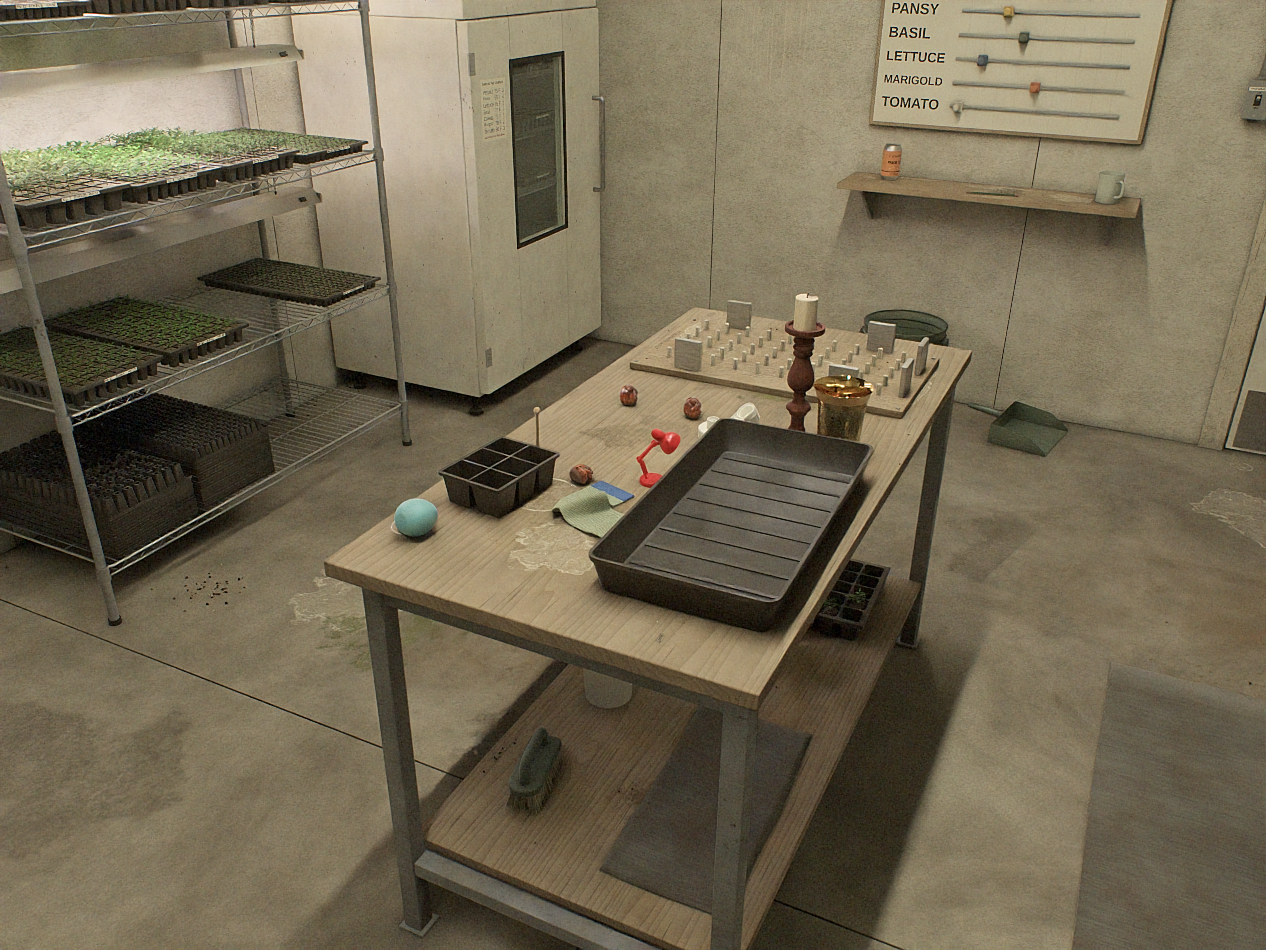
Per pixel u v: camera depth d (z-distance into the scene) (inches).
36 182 95.33
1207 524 131.34
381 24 139.29
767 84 159.21
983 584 118.82
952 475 143.10
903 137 153.42
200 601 115.06
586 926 68.84
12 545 124.64
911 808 88.03
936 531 129.47
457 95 138.41
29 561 122.29
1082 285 150.50
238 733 95.96
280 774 91.28
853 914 78.40
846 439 74.47
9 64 112.68
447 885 72.65
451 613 59.51
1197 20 131.94
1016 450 150.25
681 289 179.67
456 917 78.00
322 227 157.98
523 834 74.87
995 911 78.70
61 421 100.32
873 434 79.27
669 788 78.82
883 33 148.11
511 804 77.07
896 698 100.83
